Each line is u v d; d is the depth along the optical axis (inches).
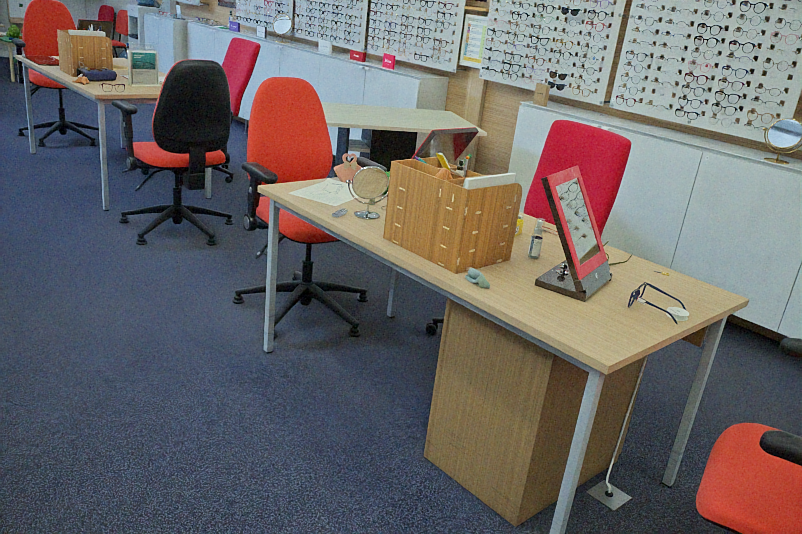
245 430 96.80
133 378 105.59
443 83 200.08
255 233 169.83
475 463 88.16
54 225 159.83
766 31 132.23
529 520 86.40
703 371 88.84
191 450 91.53
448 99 202.38
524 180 172.18
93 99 165.30
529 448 80.77
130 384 104.03
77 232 157.46
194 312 127.80
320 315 132.47
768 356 137.99
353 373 114.17
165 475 86.53
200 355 114.00
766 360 136.20
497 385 82.88
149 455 89.67
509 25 176.06
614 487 94.13
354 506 85.20
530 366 78.52
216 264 149.49
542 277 81.91
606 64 158.06
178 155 153.27
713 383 124.97
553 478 87.08
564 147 121.28
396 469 92.65
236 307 131.61
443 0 190.95
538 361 77.52
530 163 169.91
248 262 152.50
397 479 90.79
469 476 89.44
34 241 149.93
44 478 83.65
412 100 196.73
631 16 151.40
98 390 101.68
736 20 135.85
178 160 151.77
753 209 132.81
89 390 101.43
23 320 118.06
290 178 130.99
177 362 111.21
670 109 148.81
